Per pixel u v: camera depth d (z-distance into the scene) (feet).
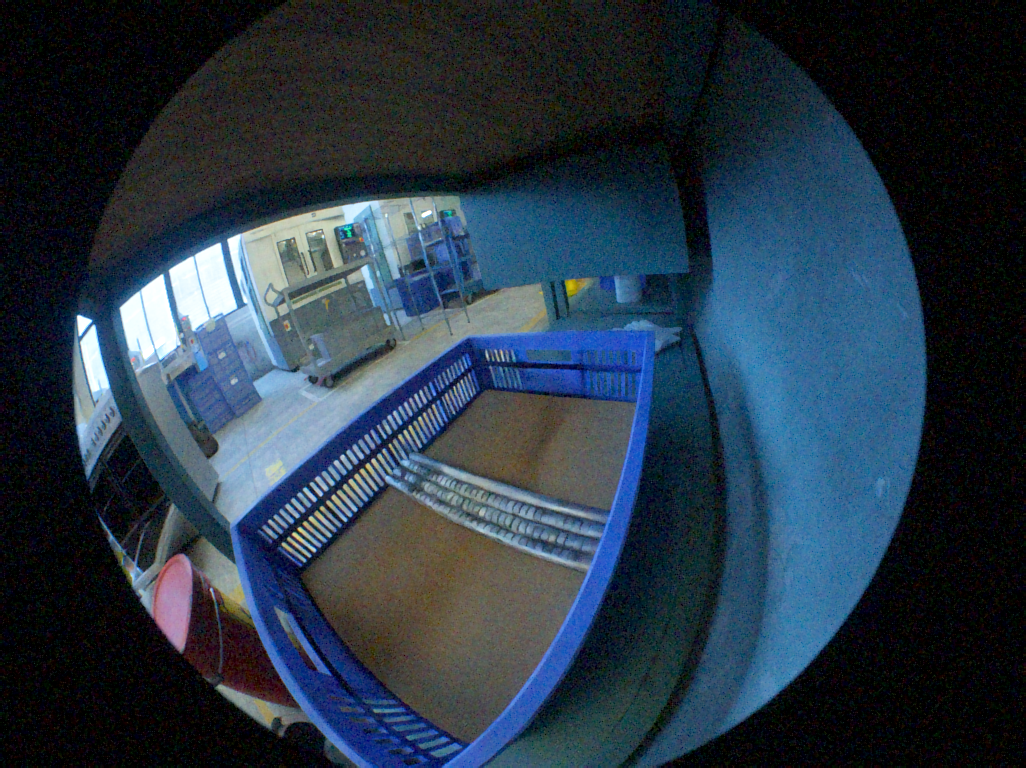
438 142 1.195
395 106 0.672
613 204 1.602
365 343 6.328
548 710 0.339
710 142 0.718
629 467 0.593
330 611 0.629
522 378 1.850
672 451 1.339
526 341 1.667
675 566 0.758
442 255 11.779
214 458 3.800
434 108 0.791
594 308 4.142
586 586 0.366
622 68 0.508
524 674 0.410
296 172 0.814
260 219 0.826
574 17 0.225
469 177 2.137
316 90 0.348
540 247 2.097
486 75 0.599
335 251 9.963
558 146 1.648
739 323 1.018
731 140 0.485
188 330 5.473
